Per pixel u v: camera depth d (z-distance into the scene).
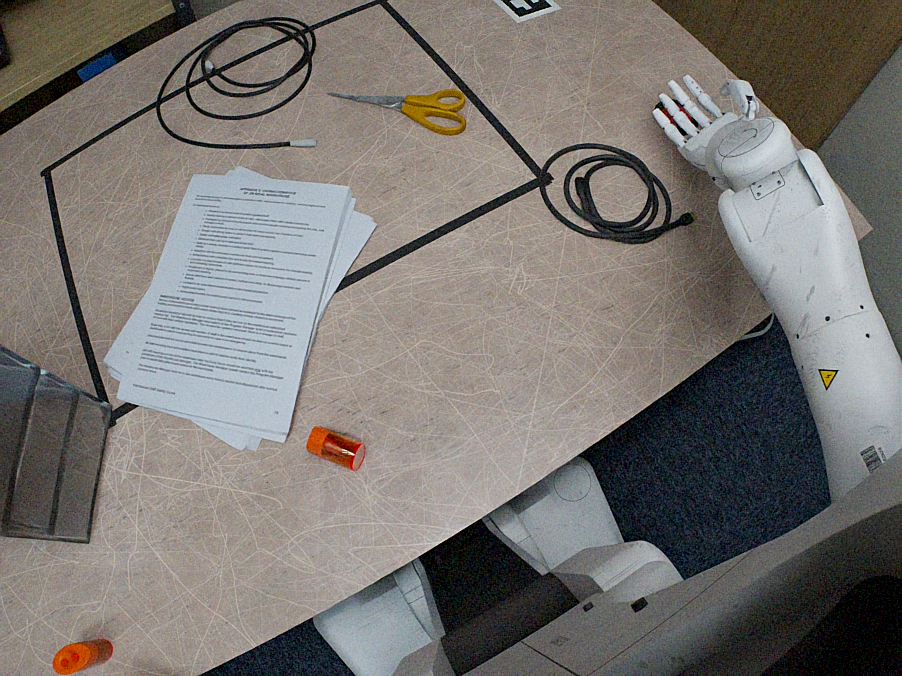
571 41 0.800
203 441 0.585
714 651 0.116
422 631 0.869
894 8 0.817
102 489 0.561
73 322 0.631
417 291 0.649
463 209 0.688
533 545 0.788
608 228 0.676
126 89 0.770
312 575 0.539
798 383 1.417
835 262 0.366
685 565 1.255
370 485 0.573
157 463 0.574
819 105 1.099
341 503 0.566
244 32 0.808
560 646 0.211
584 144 0.718
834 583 0.099
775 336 1.465
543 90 0.760
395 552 0.550
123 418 0.591
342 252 0.654
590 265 0.664
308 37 0.799
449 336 0.630
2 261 0.663
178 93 0.762
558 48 0.793
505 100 0.752
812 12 0.974
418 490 0.572
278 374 0.590
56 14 0.815
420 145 0.722
